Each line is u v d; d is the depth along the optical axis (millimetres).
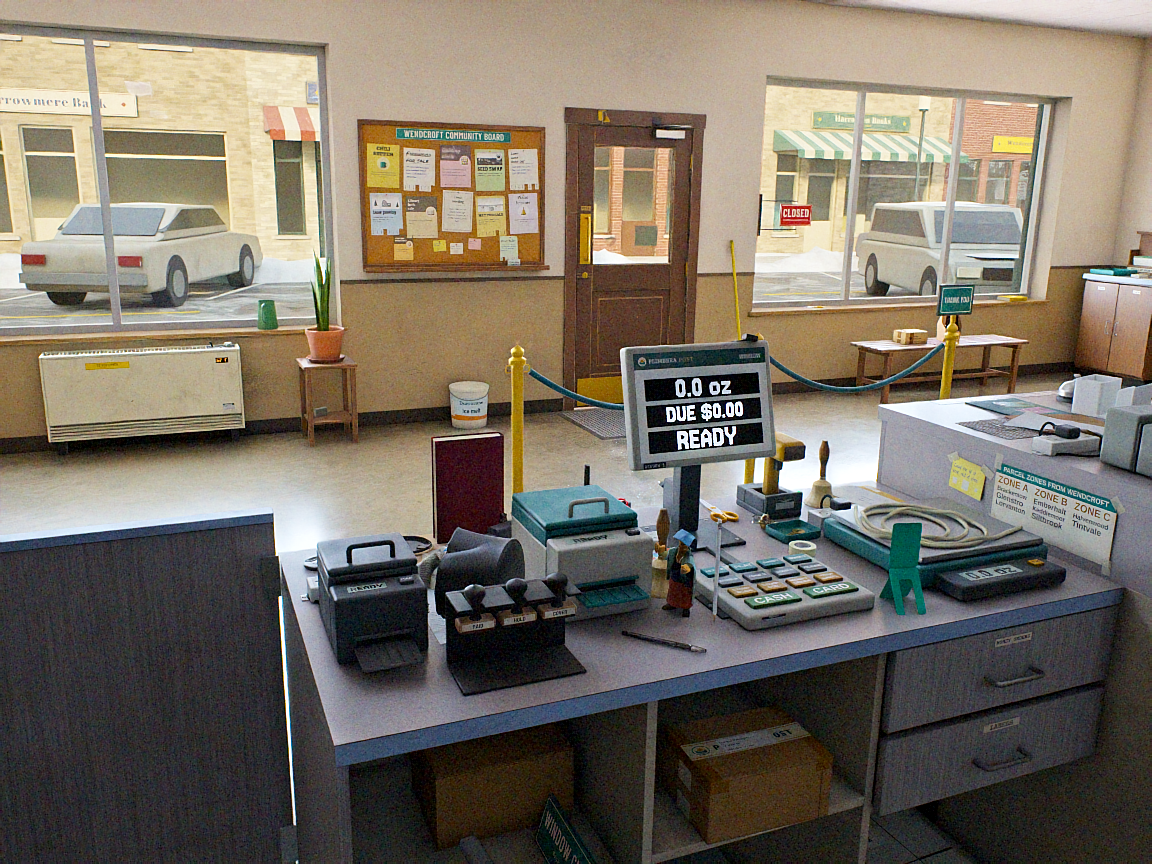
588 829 1745
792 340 7864
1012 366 8096
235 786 1978
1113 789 1897
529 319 6931
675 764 1682
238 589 1885
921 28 7649
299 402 6431
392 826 1744
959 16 7681
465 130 6428
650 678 1462
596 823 1731
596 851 1687
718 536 1611
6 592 1724
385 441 6255
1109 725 1894
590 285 7054
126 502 4977
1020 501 2052
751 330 7688
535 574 1716
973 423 2273
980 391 8189
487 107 6461
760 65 7175
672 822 1644
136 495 5091
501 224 6670
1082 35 8301
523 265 6793
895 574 1723
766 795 1606
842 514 2024
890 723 1677
